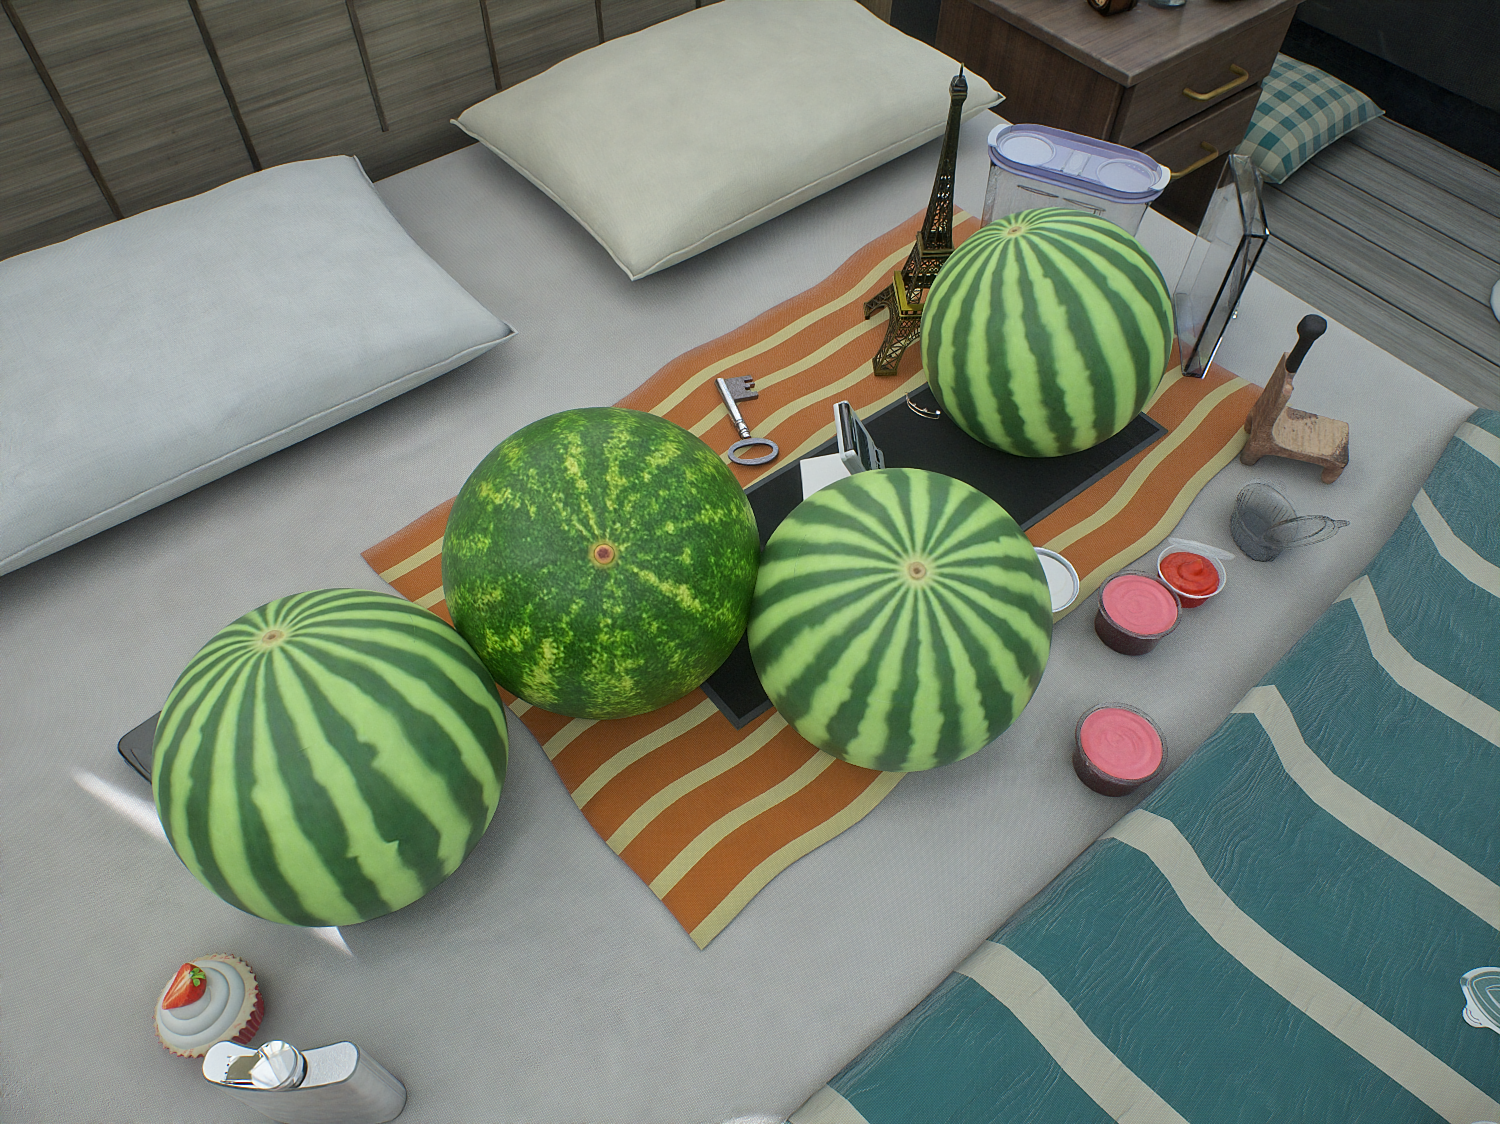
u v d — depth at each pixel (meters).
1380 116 2.557
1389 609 0.979
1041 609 0.796
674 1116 0.749
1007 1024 0.757
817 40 1.373
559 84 1.324
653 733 0.924
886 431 1.138
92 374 1.000
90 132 1.190
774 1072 0.766
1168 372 1.202
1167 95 1.703
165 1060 0.766
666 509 0.760
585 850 0.864
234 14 1.205
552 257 1.316
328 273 1.097
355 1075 0.657
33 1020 0.781
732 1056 0.772
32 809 0.878
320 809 0.675
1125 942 0.795
